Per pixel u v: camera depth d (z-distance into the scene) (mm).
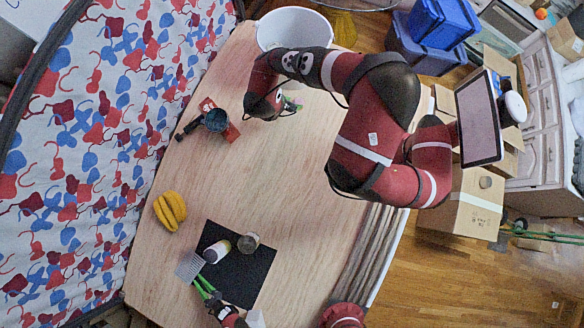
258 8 1762
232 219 924
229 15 996
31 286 346
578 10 850
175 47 747
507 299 1501
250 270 884
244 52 1068
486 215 1180
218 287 866
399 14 1604
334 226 922
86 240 574
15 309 292
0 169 236
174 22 663
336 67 366
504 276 1556
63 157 427
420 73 1910
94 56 425
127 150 718
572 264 1526
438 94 1314
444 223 1293
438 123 572
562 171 904
